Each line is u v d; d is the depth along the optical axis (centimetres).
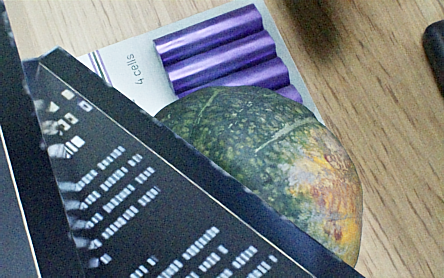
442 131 52.5
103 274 25.1
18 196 21.6
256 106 31.8
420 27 54.7
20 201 21.5
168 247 25.6
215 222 25.8
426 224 50.7
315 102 53.3
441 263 50.0
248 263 25.1
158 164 26.9
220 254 25.3
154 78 53.9
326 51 54.4
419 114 52.9
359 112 53.0
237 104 31.9
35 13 55.8
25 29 28.3
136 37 54.8
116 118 27.9
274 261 25.1
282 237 25.5
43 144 22.3
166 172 26.8
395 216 50.9
